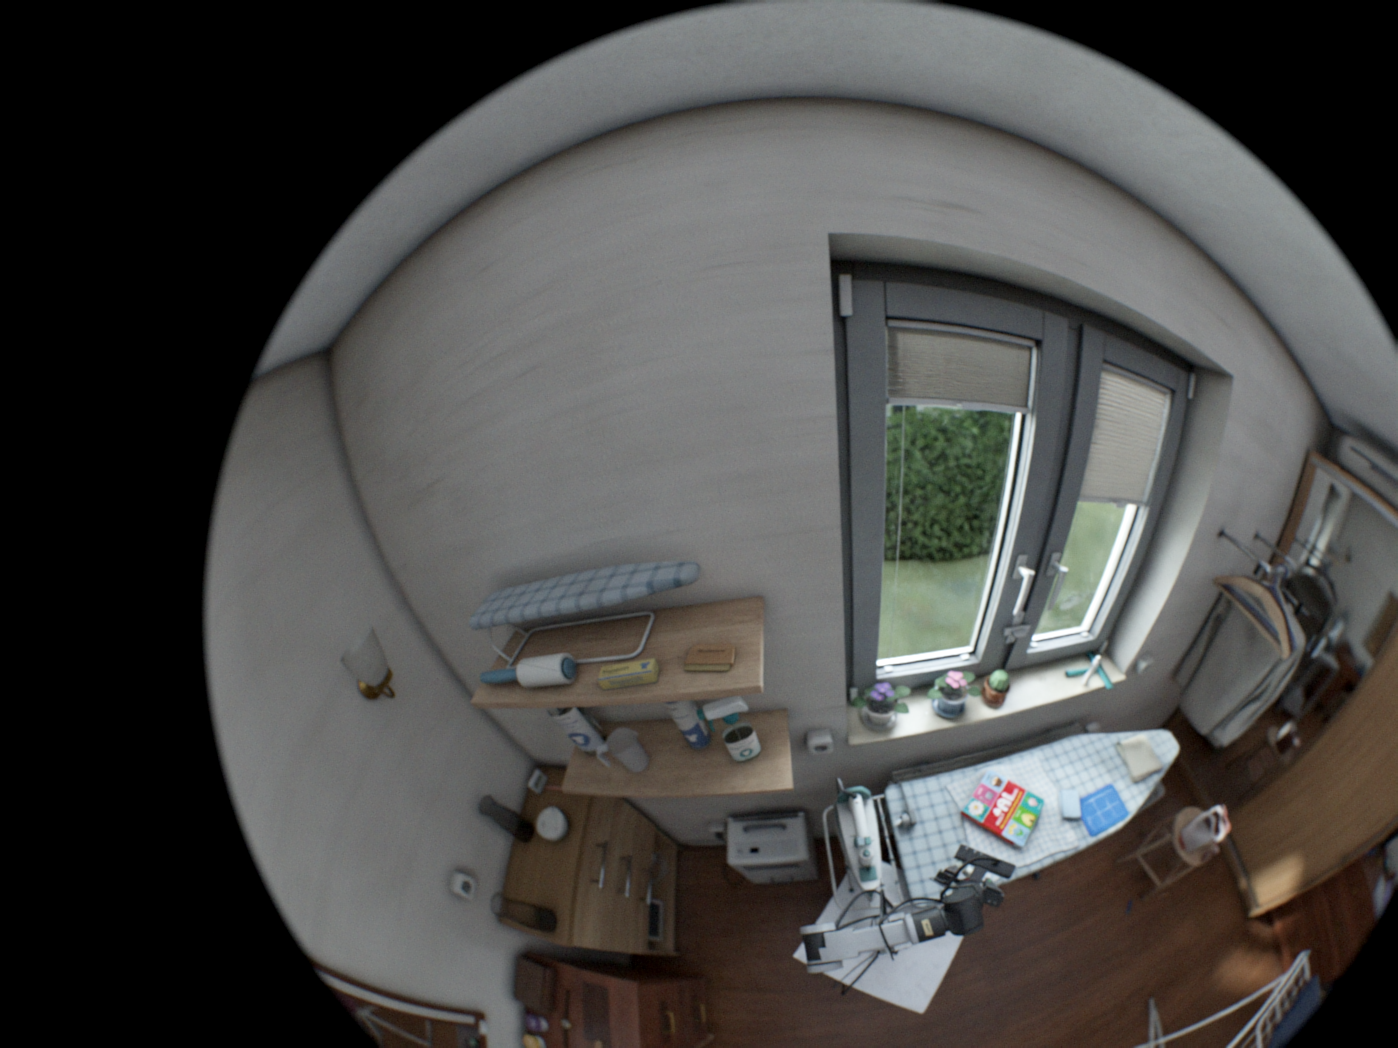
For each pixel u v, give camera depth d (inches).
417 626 20.71
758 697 32.88
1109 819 29.64
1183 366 19.97
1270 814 27.68
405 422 10.66
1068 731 47.06
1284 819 23.22
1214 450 21.52
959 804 34.97
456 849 18.28
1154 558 34.85
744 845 45.13
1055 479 28.70
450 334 8.79
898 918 24.24
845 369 21.62
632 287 11.79
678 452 18.59
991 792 34.51
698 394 16.69
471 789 24.09
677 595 24.76
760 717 33.66
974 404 22.97
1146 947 30.11
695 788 27.51
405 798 14.22
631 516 20.47
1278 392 14.18
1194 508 26.74
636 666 19.14
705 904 50.61
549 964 19.47
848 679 41.86
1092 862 49.52
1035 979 33.74
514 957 17.29
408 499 14.17
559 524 19.61
